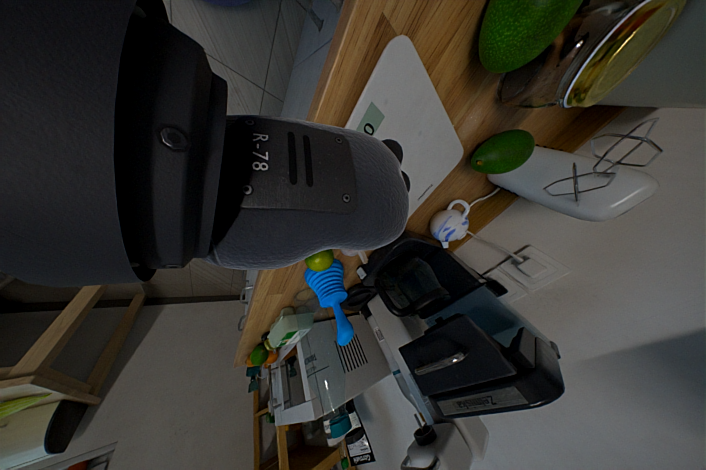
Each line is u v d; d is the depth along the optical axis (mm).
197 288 1442
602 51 128
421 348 260
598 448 257
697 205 219
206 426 987
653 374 230
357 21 121
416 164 226
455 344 221
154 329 1200
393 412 589
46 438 606
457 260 390
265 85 697
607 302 271
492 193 391
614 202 200
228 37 569
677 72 157
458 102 199
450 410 219
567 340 301
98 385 854
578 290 299
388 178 63
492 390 188
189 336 1277
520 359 183
